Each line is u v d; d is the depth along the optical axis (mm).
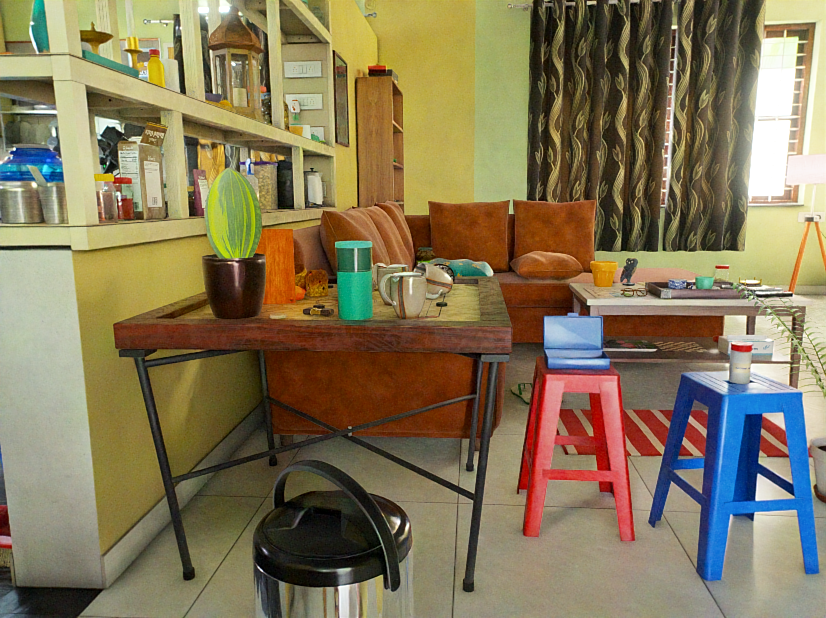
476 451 2410
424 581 1603
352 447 2460
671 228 5910
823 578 1613
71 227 1444
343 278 1530
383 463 2310
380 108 4885
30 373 1512
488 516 1922
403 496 2055
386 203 4212
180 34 2257
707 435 1630
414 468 1669
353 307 1535
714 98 5778
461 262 3426
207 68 6059
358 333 1394
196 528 1874
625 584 1587
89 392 1523
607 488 2068
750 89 5653
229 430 2395
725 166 5783
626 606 1503
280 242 1770
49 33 1375
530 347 4049
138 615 1491
